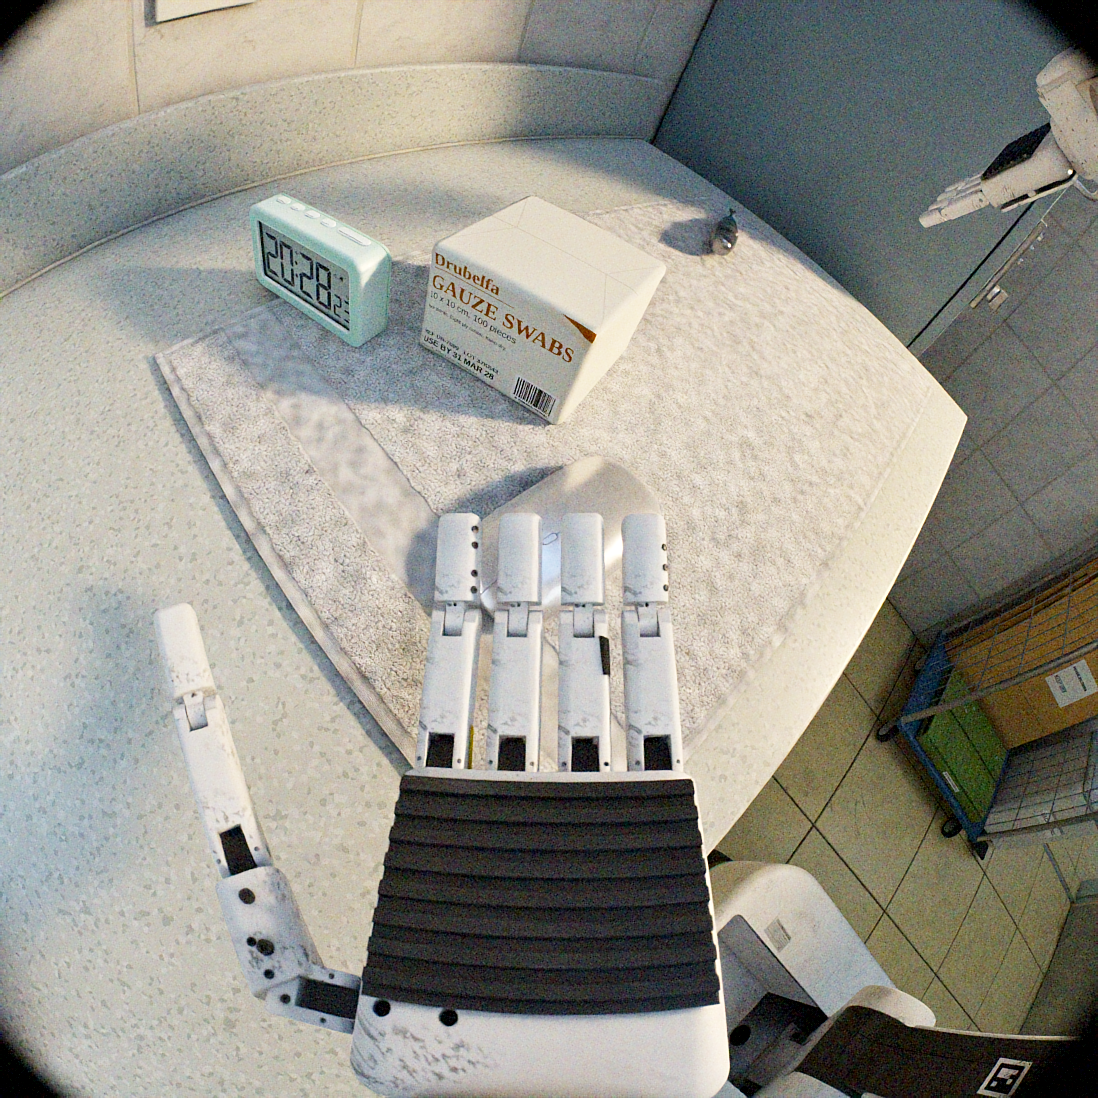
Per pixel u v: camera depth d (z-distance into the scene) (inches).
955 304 19.57
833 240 22.80
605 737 5.54
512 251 10.04
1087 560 36.78
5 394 8.66
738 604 11.04
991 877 45.82
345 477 10.05
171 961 5.34
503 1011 3.03
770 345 16.38
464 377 12.00
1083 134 5.10
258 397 10.38
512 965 3.32
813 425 14.90
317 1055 5.28
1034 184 7.64
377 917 3.61
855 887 42.48
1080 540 36.91
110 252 11.59
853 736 50.94
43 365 9.33
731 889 27.68
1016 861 47.74
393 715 8.29
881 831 46.16
